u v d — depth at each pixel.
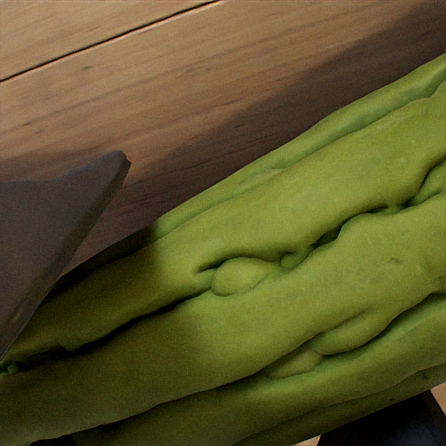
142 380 0.102
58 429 0.109
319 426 0.104
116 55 0.117
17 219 0.078
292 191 0.095
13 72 0.119
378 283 0.090
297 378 0.098
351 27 0.113
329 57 0.115
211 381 0.099
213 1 0.112
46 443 0.115
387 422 0.112
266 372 0.100
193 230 0.102
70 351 0.111
